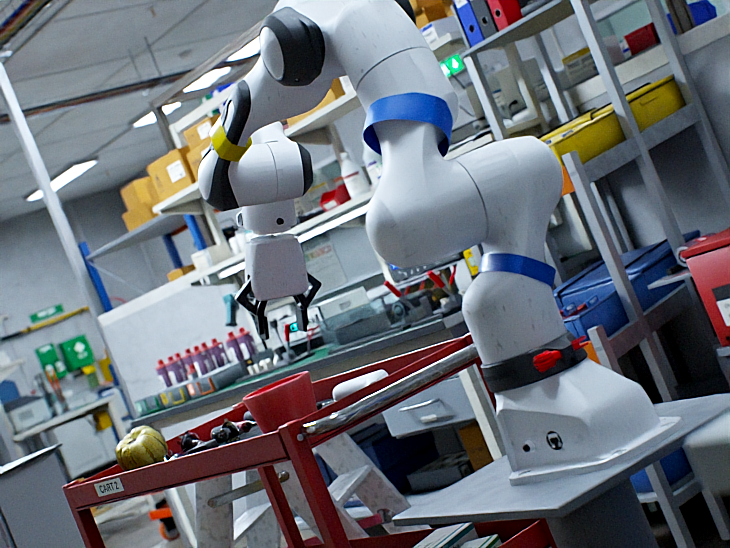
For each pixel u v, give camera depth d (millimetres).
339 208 4745
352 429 5575
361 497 3528
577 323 3395
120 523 9197
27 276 14855
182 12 8627
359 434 5110
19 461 4040
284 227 2182
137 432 2427
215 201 2063
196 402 4927
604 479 1411
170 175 5524
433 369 1973
